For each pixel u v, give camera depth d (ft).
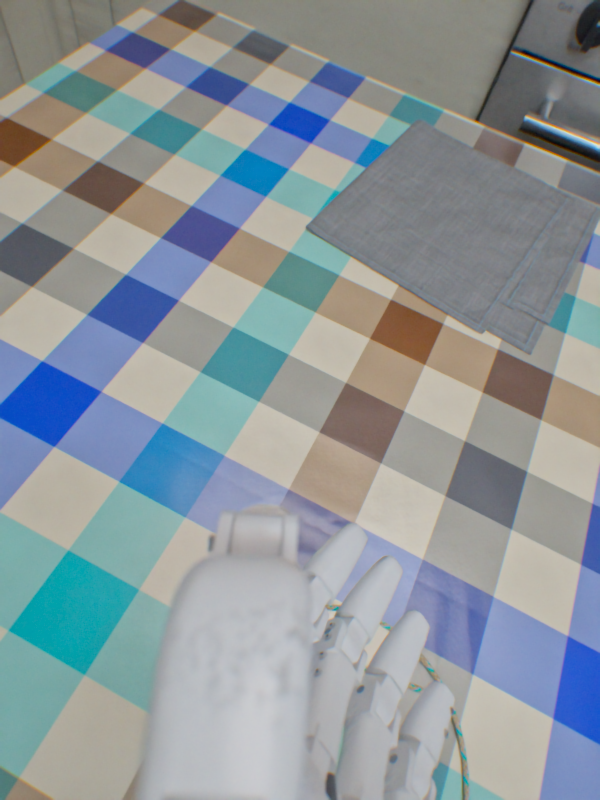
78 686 0.902
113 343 1.246
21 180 1.461
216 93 1.787
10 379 1.163
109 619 0.958
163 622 0.968
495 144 1.873
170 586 0.999
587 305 1.538
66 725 0.873
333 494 1.137
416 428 1.250
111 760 0.859
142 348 1.251
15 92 1.638
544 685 1.009
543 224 1.669
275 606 0.214
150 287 1.344
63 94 1.667
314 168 1.669
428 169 1.726
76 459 1.095
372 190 1.630
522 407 1.324
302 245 1.495
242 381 1.245
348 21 2.295
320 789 0.358
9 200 1.419
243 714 0.185
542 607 1.082
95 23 2.833
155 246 1.414
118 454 1.113
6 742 0.852
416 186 1.674
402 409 1.270
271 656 0.199
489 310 1.462
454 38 2.176
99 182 1.502
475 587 1.082
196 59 1.867
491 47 2.146
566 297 1.542
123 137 1.610
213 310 1.336
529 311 1.483
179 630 0.207
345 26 2.315
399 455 1.207
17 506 1.032
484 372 1.362
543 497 1.207
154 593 0.990
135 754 0.867
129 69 1.781
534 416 1.316
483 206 1.672
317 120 1.795
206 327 1.307
